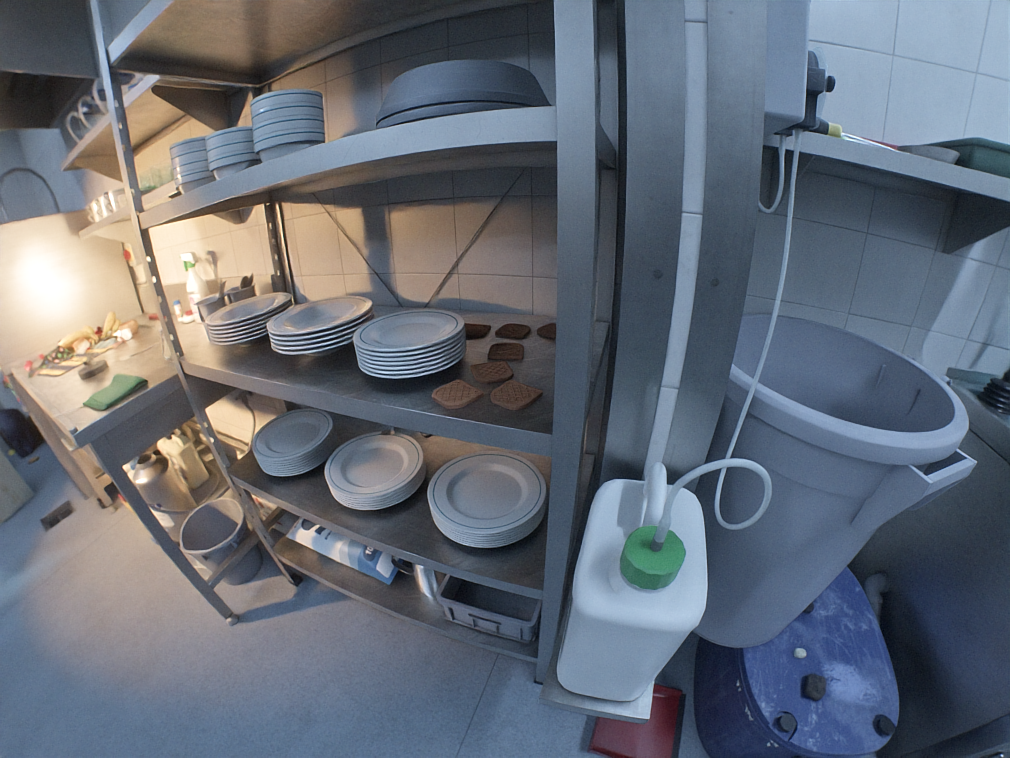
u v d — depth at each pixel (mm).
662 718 756
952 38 311
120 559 1092
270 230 956
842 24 380
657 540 279
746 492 481
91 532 1179
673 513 372
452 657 971
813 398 670
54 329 1049
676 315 351
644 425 415
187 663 804
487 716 805
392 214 857
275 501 841
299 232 964
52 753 460
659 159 287
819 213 562
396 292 957
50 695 577
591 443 971
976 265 456
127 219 1111
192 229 1110
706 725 666
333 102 750
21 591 830
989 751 263
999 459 407
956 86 344
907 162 318
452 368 629
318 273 1008
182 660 808
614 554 332
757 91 228
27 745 450
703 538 340
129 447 705
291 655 913
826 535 407
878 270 556
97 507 1324
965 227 413
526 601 959
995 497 402
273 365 666
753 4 192
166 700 685
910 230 494
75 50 782
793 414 368
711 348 351
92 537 1156
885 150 324
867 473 337
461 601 961
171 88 644
